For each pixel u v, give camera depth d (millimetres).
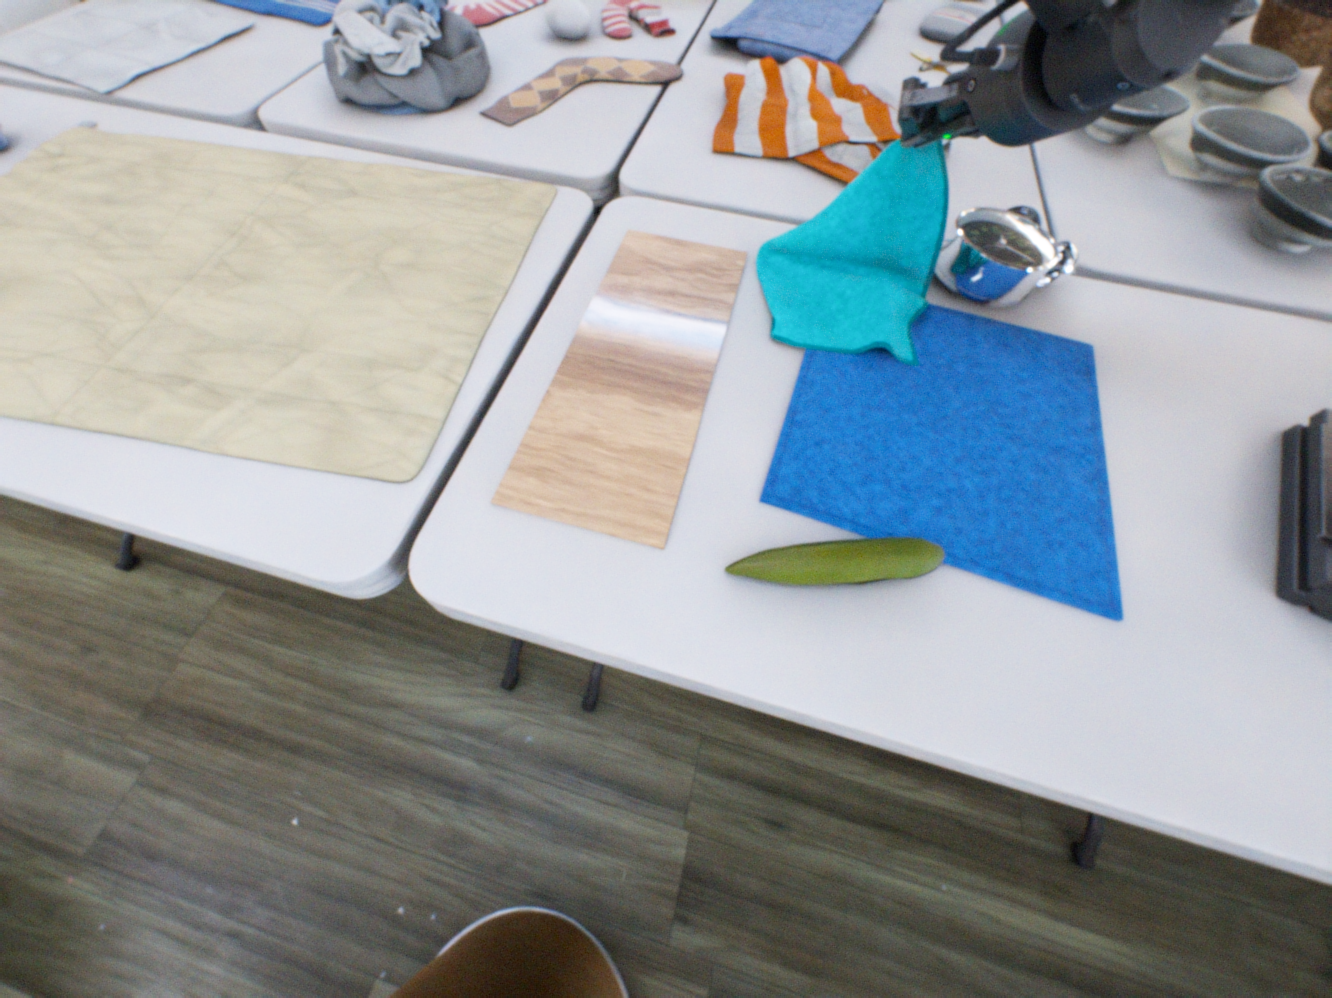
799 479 478
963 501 469
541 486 469
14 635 1209
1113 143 830
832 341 571
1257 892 1008
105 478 466
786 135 777
